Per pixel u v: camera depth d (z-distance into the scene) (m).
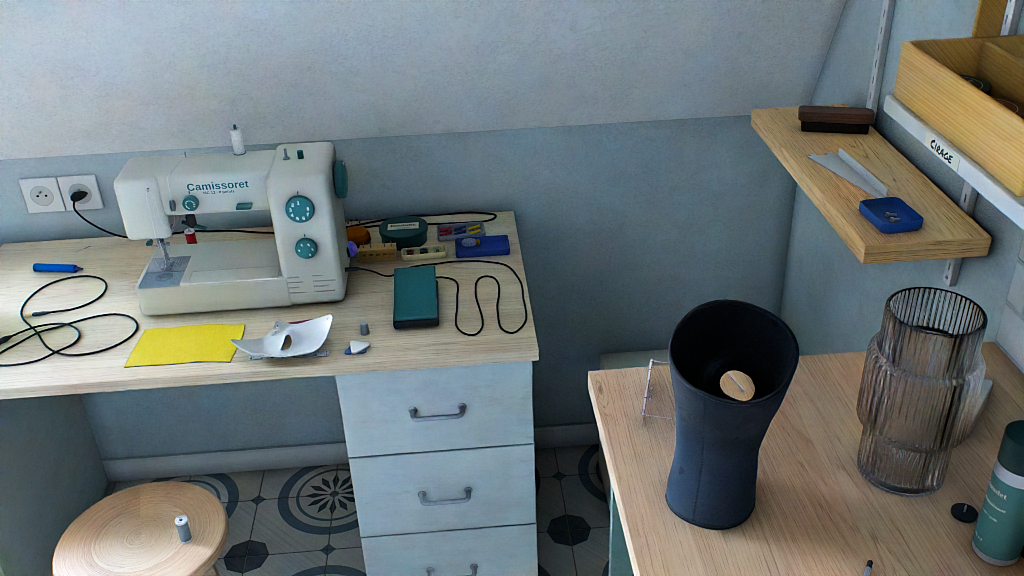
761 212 2.400
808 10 2.019
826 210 1.624
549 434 2.695
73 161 2.189
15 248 2.236
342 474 2.651
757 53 2.107
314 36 1.963
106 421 2.564
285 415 2.601
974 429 1.346
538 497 2.549
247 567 2.370
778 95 2.220
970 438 1.330
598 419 1.412
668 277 2.475
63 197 2.223
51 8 1.852
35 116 2.076
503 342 1.838
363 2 1.904
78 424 2.469
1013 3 1.394
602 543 2.401
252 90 2.069
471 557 2.104
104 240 2.257
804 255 2.349
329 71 2.043
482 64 2.064
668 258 2.447
